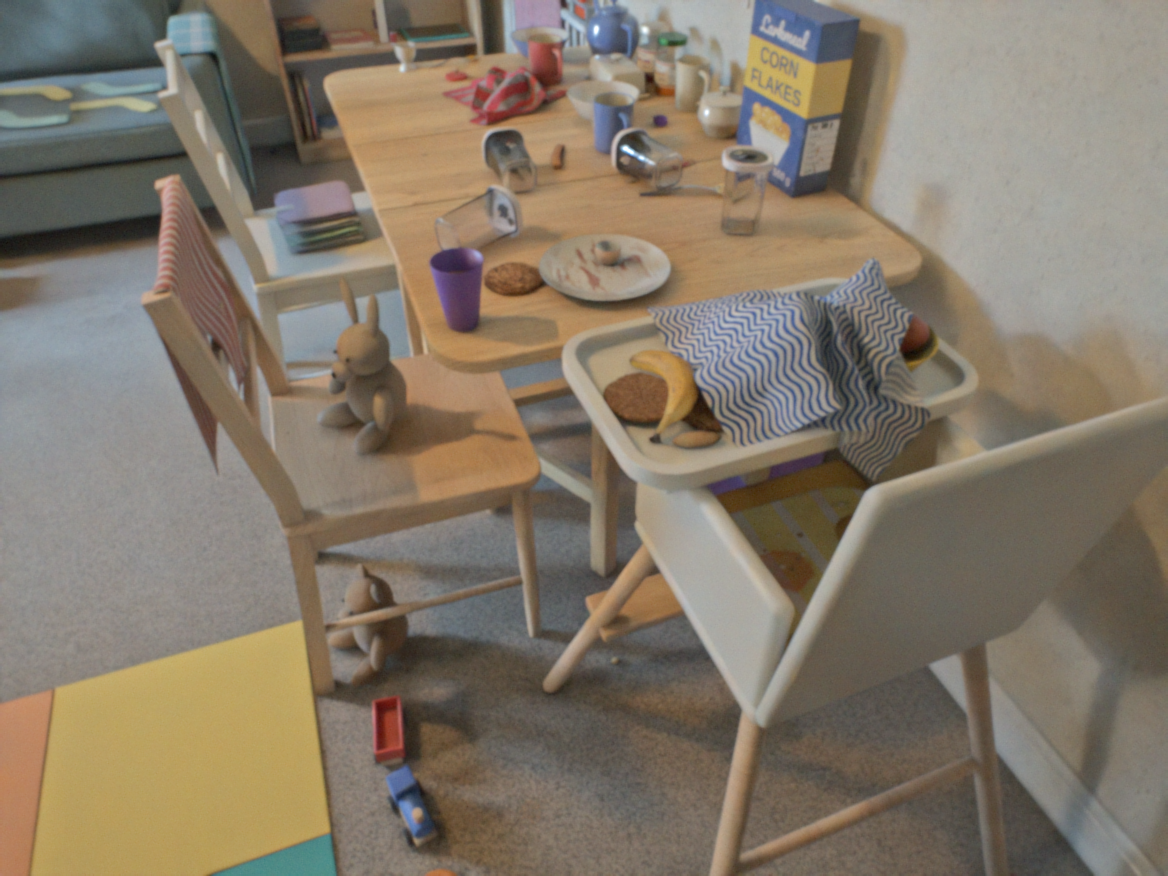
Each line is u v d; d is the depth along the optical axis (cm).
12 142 250.1
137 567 176.9
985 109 117.9
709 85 171.5
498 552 180.6
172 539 183.1
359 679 152.6
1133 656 115.5
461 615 167.8
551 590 172.7
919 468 105.5
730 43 177.5
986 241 123.3
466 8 338.4
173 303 98.2
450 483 132.6
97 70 294.0
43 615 167.3
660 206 144.3
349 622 144.9
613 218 140.7
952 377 104.8
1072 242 109.5
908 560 68.3
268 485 119.6
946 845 133.6
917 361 98.5
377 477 133.6
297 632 163.8
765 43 141.7
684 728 149.0
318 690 152.6
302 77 332.5
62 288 264.4
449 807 137.9
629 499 193.2
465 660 159.7
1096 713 124.2
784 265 128.8
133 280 268.4
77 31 283.0
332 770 142.7
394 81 194.8
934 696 154.2
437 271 107.0
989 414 130.8
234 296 135.6
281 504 122.6
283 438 140.8
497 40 348.6
